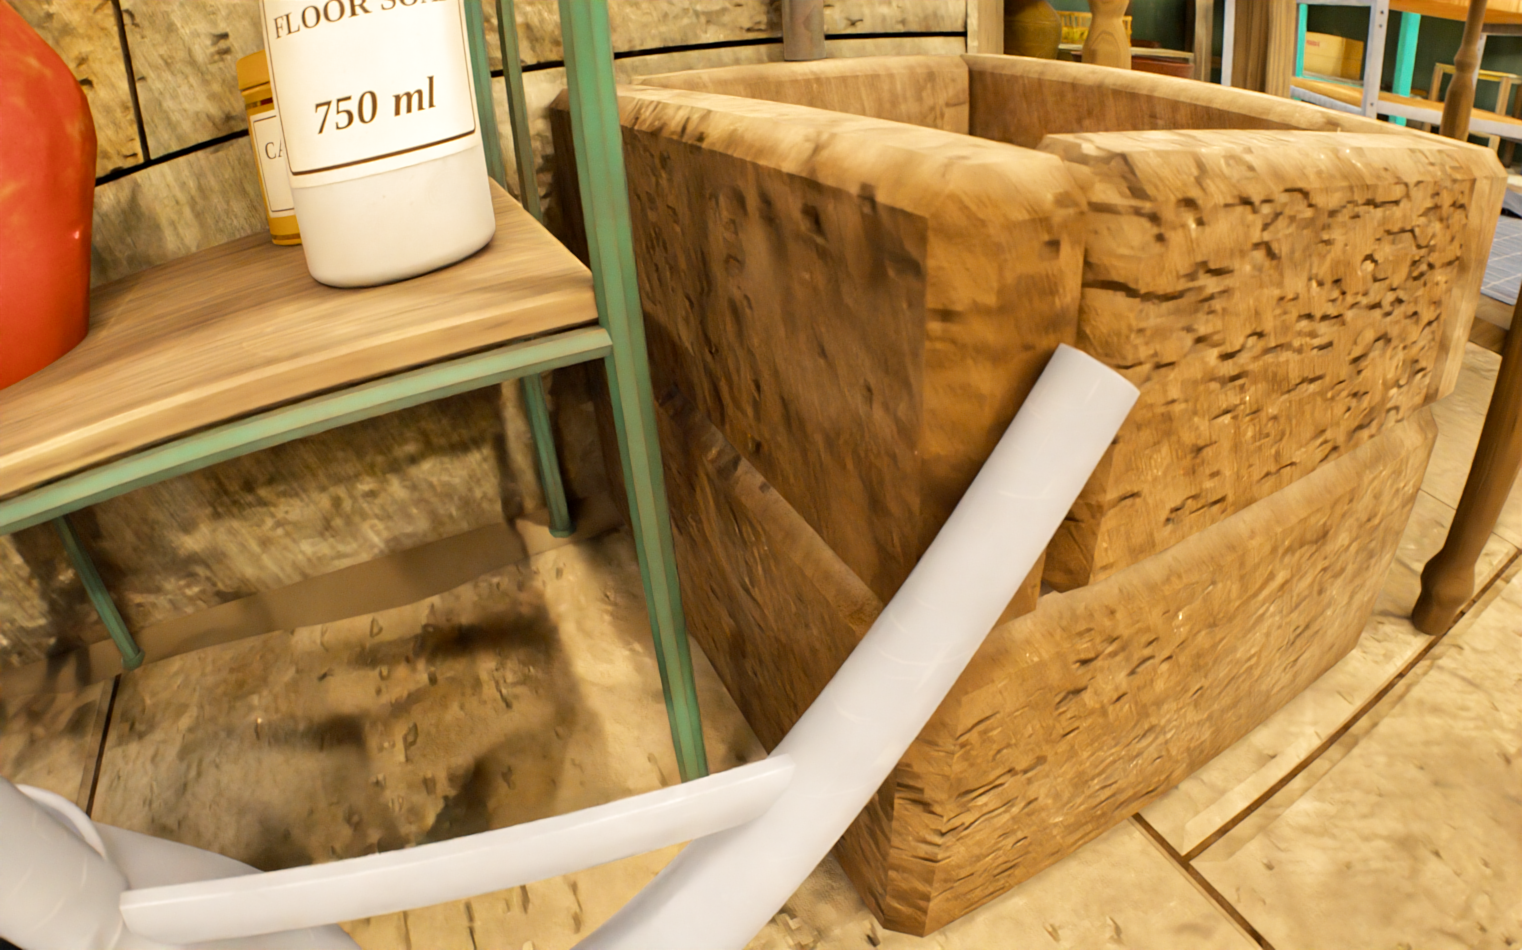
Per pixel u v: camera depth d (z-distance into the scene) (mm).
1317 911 286
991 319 165
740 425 295
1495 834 294
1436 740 350
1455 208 246
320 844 356
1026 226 157
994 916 316
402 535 558
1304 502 283
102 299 331
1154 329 189
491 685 455
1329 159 204
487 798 385
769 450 275
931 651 173
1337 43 2668
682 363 340
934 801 251
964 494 189
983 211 155
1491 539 489
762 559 314
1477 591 449
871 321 191
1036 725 251
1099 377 160
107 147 354
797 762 183
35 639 448
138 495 451
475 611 514
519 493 585
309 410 213
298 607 517
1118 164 172
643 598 517
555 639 488
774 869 183
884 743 178
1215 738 344
